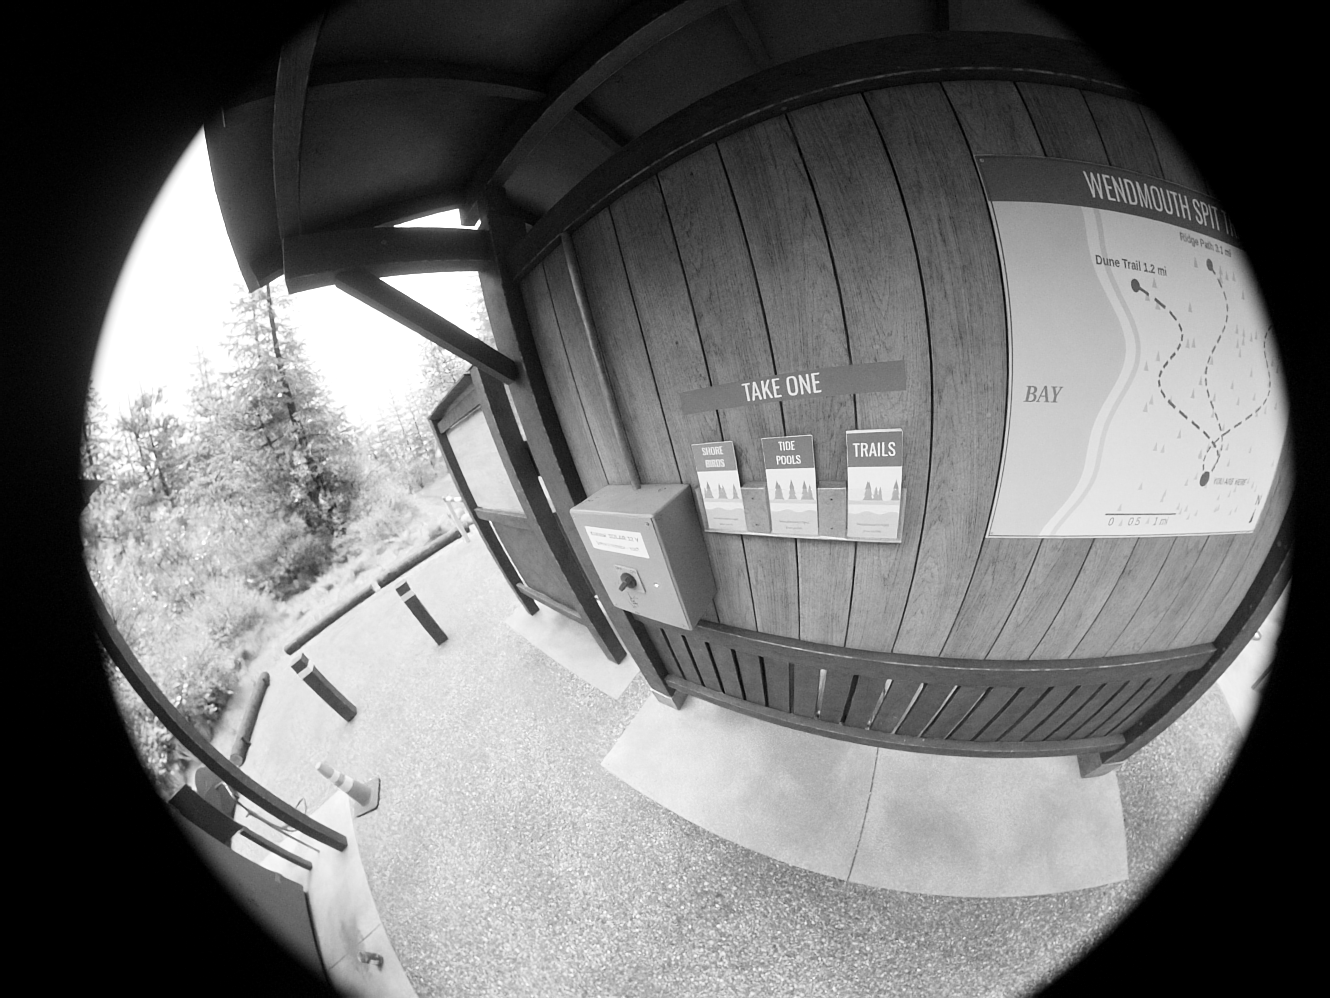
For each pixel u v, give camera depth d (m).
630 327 0.581
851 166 0.251
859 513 0.498
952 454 0.384
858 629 0.643
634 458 0.756
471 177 0.529
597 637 1.714
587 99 0.381
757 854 0.664
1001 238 0.194
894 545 0.509
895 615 0.571
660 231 0.444
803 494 0.543
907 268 0.298
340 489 6.353
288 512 4.677
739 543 0.711
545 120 0.367
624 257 0.503
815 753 1.011
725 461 0.602
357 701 1.459
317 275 0.247
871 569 0.558
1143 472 0.157
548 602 2.026
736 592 0.799
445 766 1.079
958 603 0.473
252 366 5.503
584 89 0.304
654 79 0.345
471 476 1.849
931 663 0.546
